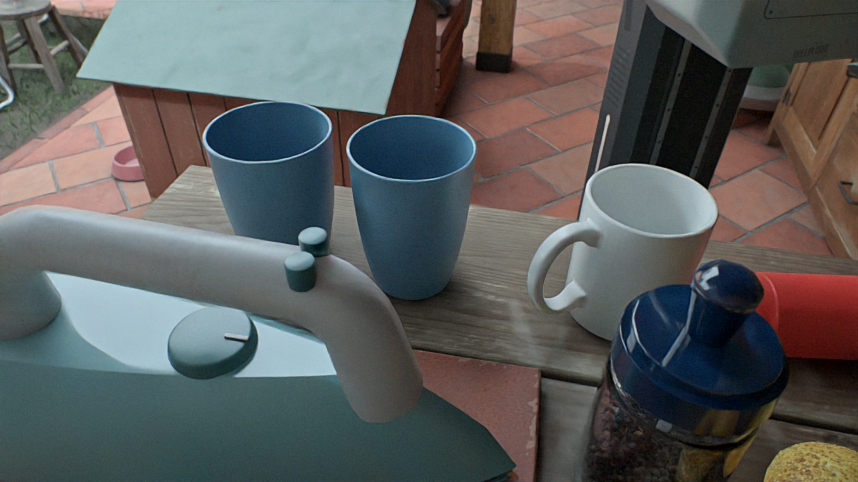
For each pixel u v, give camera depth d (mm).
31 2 2460
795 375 395
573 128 2424
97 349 286
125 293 315
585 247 392
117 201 1979
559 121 2468
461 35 2711
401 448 284
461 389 364
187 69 1568
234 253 243
